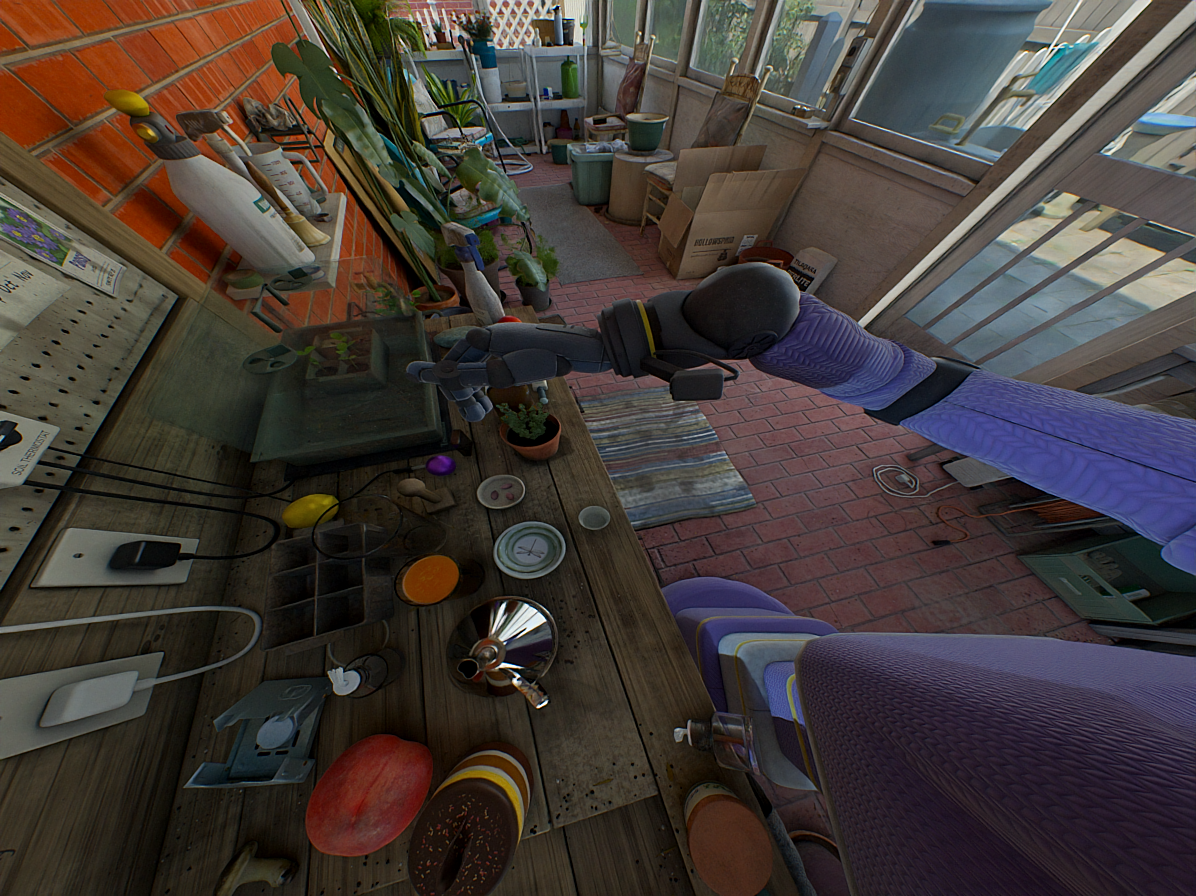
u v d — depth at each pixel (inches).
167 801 12.04
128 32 24.91
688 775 12.45
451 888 9.14
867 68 59.33
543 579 16.44
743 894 9.81
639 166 97.29
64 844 9.77
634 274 94.06
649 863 11.96
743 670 23.66
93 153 19.27
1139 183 40.58
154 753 12.14
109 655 11.91
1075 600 44.56
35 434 11.28
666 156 99.32
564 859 12.01
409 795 10.63
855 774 10.69
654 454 59.52
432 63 131.02
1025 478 9.58
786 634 28.23
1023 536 51.00
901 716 9.09
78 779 10.39
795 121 67.72
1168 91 37.34
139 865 10.95
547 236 107.24
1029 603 45.74
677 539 50.88
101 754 10.98
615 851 12.12
